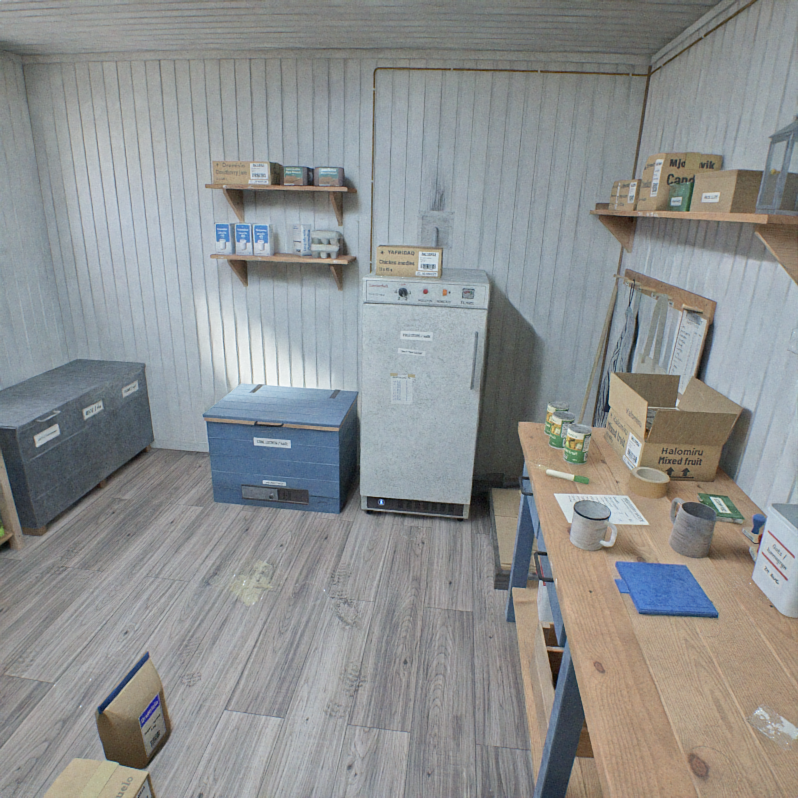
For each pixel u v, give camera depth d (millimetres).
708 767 752
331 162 2916
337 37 2525
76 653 1969
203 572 2449
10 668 1885
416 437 2698
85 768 1437
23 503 2557
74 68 2880
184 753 1626
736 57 1741
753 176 1341
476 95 2726
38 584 2314
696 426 1515
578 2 1961
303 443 2831
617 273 2943
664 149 2371
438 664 2001
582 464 1683
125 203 3109
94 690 1822
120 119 2948
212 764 1597
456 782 1576
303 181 2742
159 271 3230
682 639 992
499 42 2501
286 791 1532
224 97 2853
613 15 2070
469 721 1775
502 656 2046
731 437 1657
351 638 2108
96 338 3430
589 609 1064
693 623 1036
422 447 2713
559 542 1281
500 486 3313
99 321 3387
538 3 1994
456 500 2796
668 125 2335
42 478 2604
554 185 2825
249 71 2795
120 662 1943
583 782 1414
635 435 1623
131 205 3115
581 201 2844
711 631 1012
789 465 1352
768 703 857
